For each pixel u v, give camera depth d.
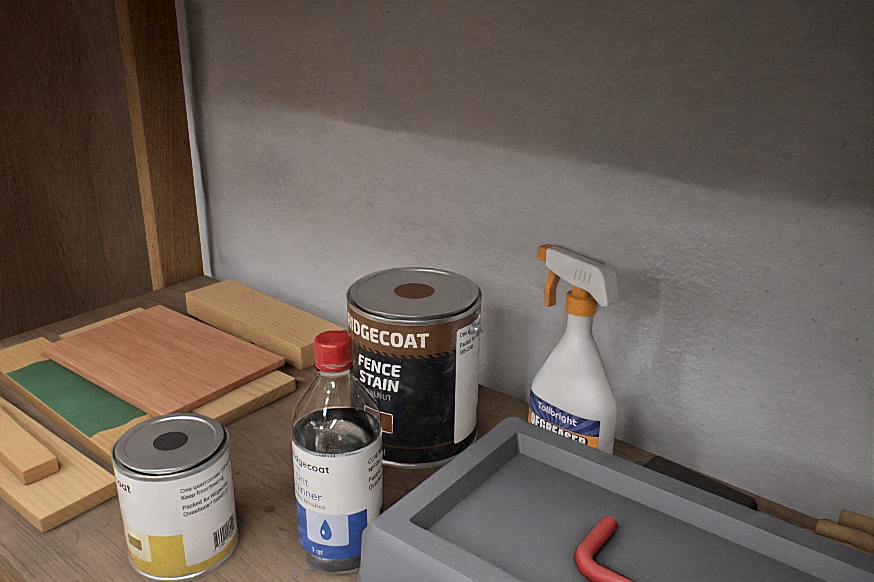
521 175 1.006
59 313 1.498
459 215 1.092
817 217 0.790
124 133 1.509
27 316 1.452
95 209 1.502
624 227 0.933
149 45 1.293
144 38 1.284
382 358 0.875
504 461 0.613
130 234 1.572
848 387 0.819
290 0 1.185
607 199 0.937
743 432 0.910
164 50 1.316
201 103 1.405
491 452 0.604
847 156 0.757
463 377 0.904
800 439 0.868
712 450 0.943
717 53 0.807
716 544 0.530
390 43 1.084
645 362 0.968
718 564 0.512
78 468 0.883
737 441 0.918
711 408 0.928
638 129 0.886
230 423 1.008
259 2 1.231
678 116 0.852
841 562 0.496
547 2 0.914
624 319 0.969
